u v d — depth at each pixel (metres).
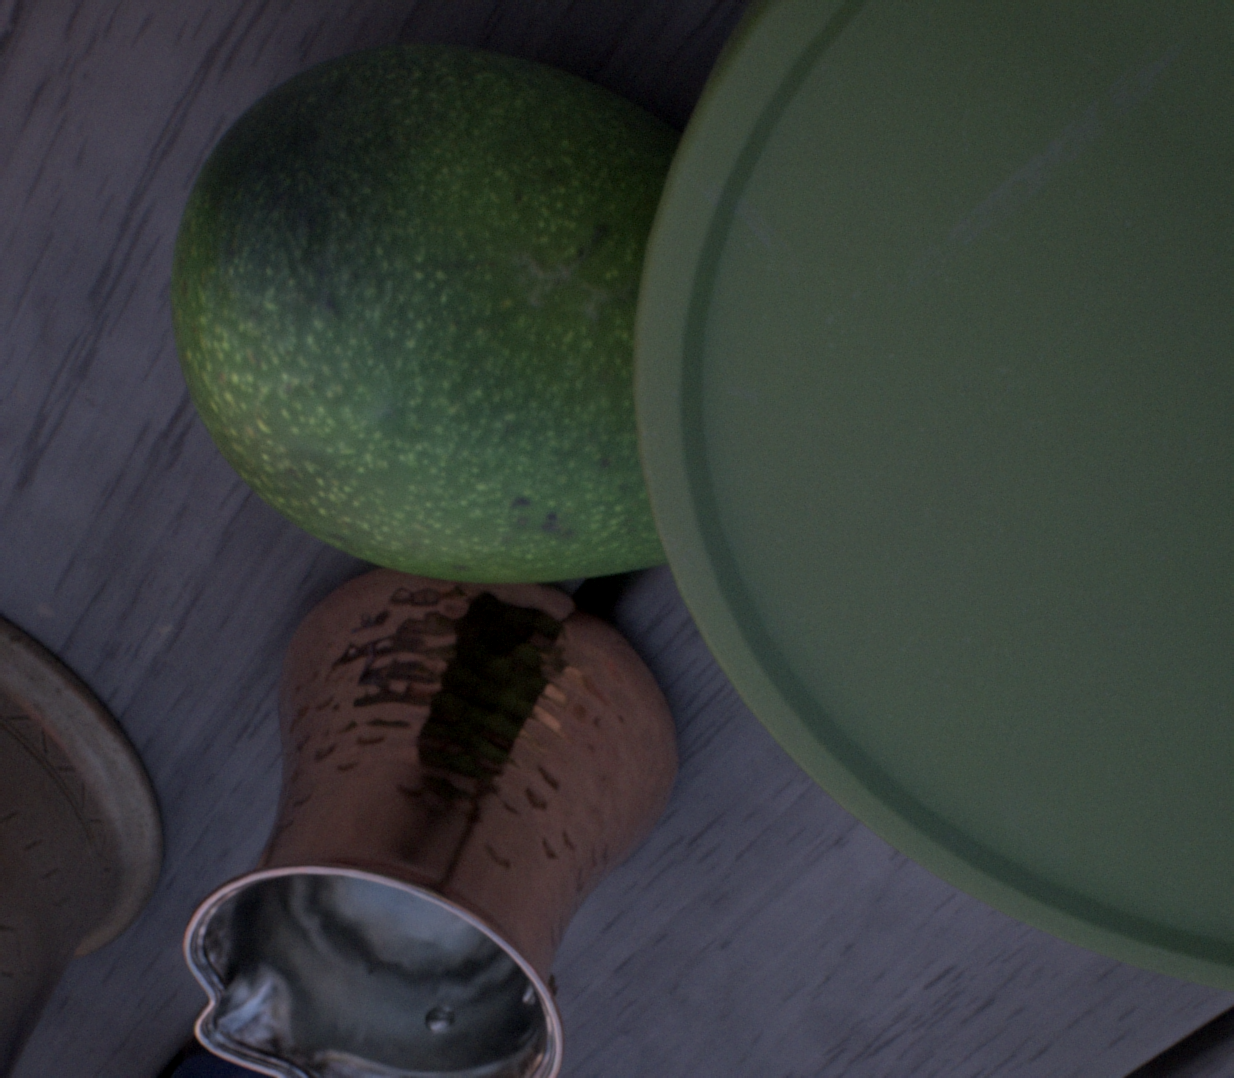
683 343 0.234
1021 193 0.216
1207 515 0.235
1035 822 0.270
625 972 0.488
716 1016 0.490
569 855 0.406
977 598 0.249
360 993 0.428
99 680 0.467
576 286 0.309
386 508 0.322
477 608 0.409
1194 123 0.207
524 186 0.308
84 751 0.473
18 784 0.460
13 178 0.387
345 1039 0.422
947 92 0.211
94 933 0.516
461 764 0.397
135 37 0.363
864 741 0.268
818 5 0.206
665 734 0.423
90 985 0.540
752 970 0.477
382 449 0.314
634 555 0.337
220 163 0.319
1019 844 0.273
